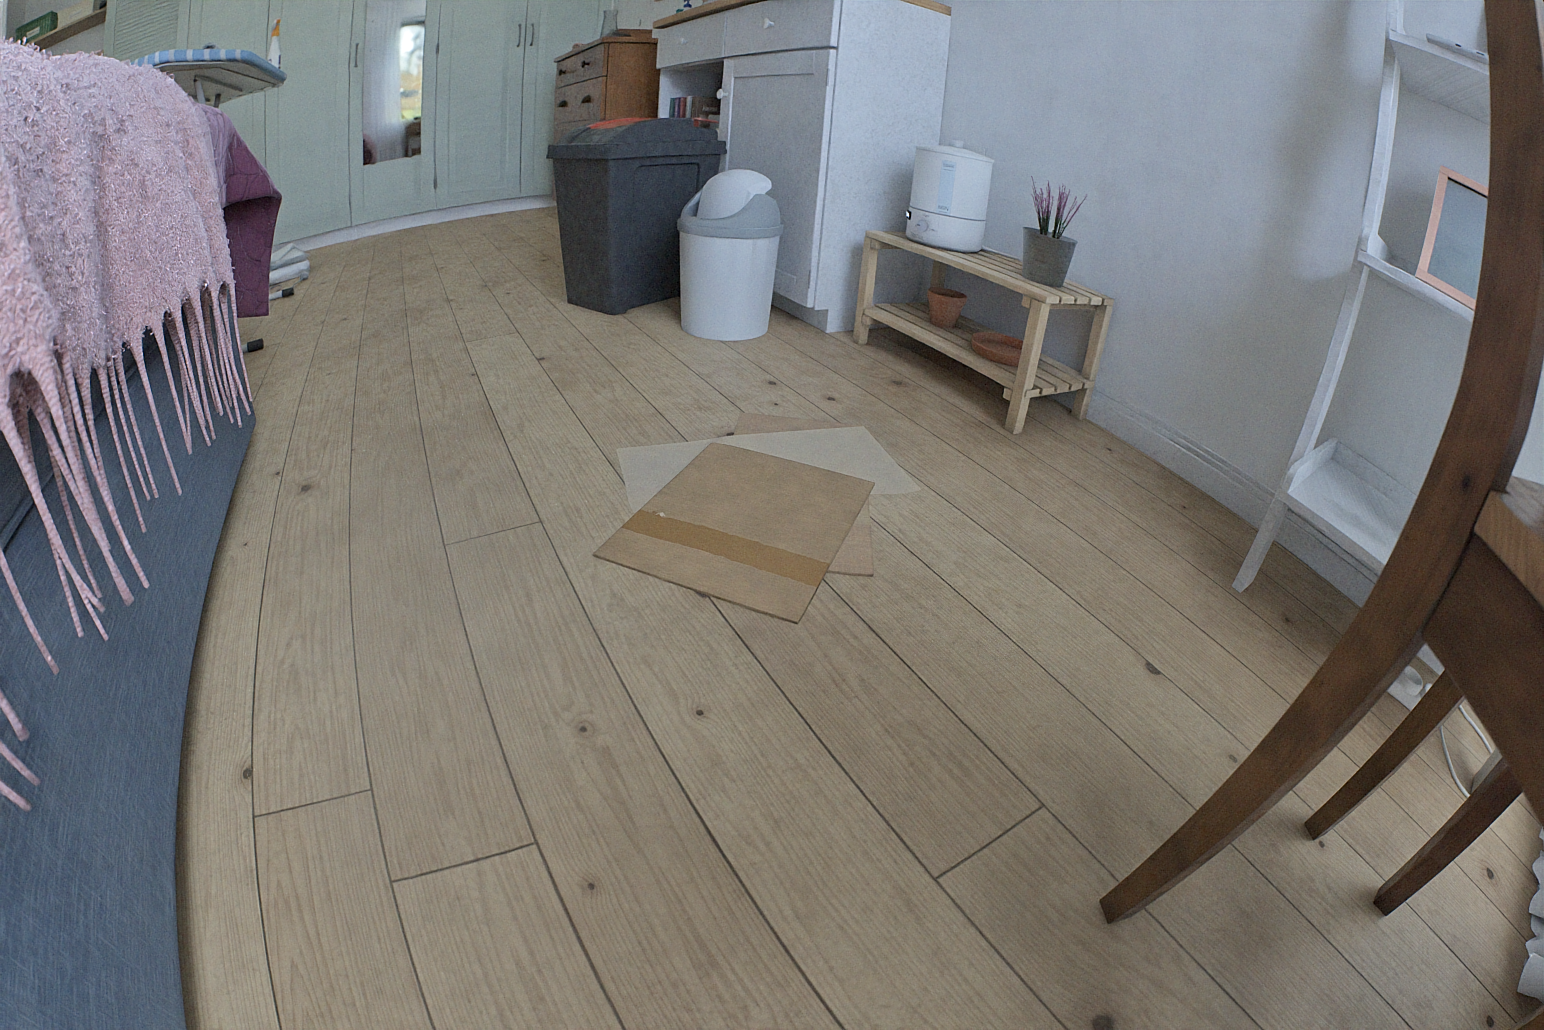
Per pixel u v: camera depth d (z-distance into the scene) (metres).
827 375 1.354
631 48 2.040
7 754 0.111
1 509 0.199
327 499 0.865
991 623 0.754
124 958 0.194
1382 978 0.306
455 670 0.630
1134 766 0.576
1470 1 0.272
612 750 0.574
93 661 0.295
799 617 0.738
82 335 0.276
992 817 0.533
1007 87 1.213
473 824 0.488
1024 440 1.181
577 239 1.561
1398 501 0.714
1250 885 0.439
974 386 1.385
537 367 1.310
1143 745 0.598
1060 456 1.141
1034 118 1.187
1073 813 0.533
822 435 1.111
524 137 3.147
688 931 0.435
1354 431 0.783
